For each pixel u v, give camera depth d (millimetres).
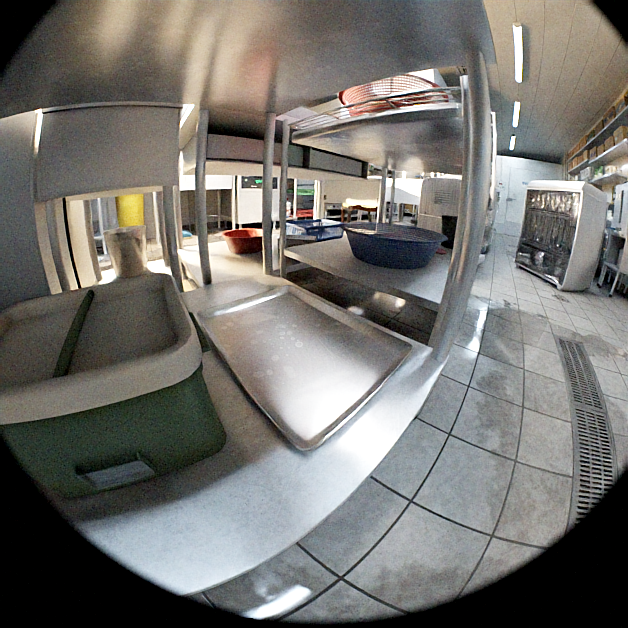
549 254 1297
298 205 4238
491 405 409
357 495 246
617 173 880
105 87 234
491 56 196
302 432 226
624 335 401
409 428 398
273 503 127
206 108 533
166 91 360
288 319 504
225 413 241
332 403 278
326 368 353
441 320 439
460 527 129
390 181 2478
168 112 466
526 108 2116
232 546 67
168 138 497
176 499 100
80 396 66
